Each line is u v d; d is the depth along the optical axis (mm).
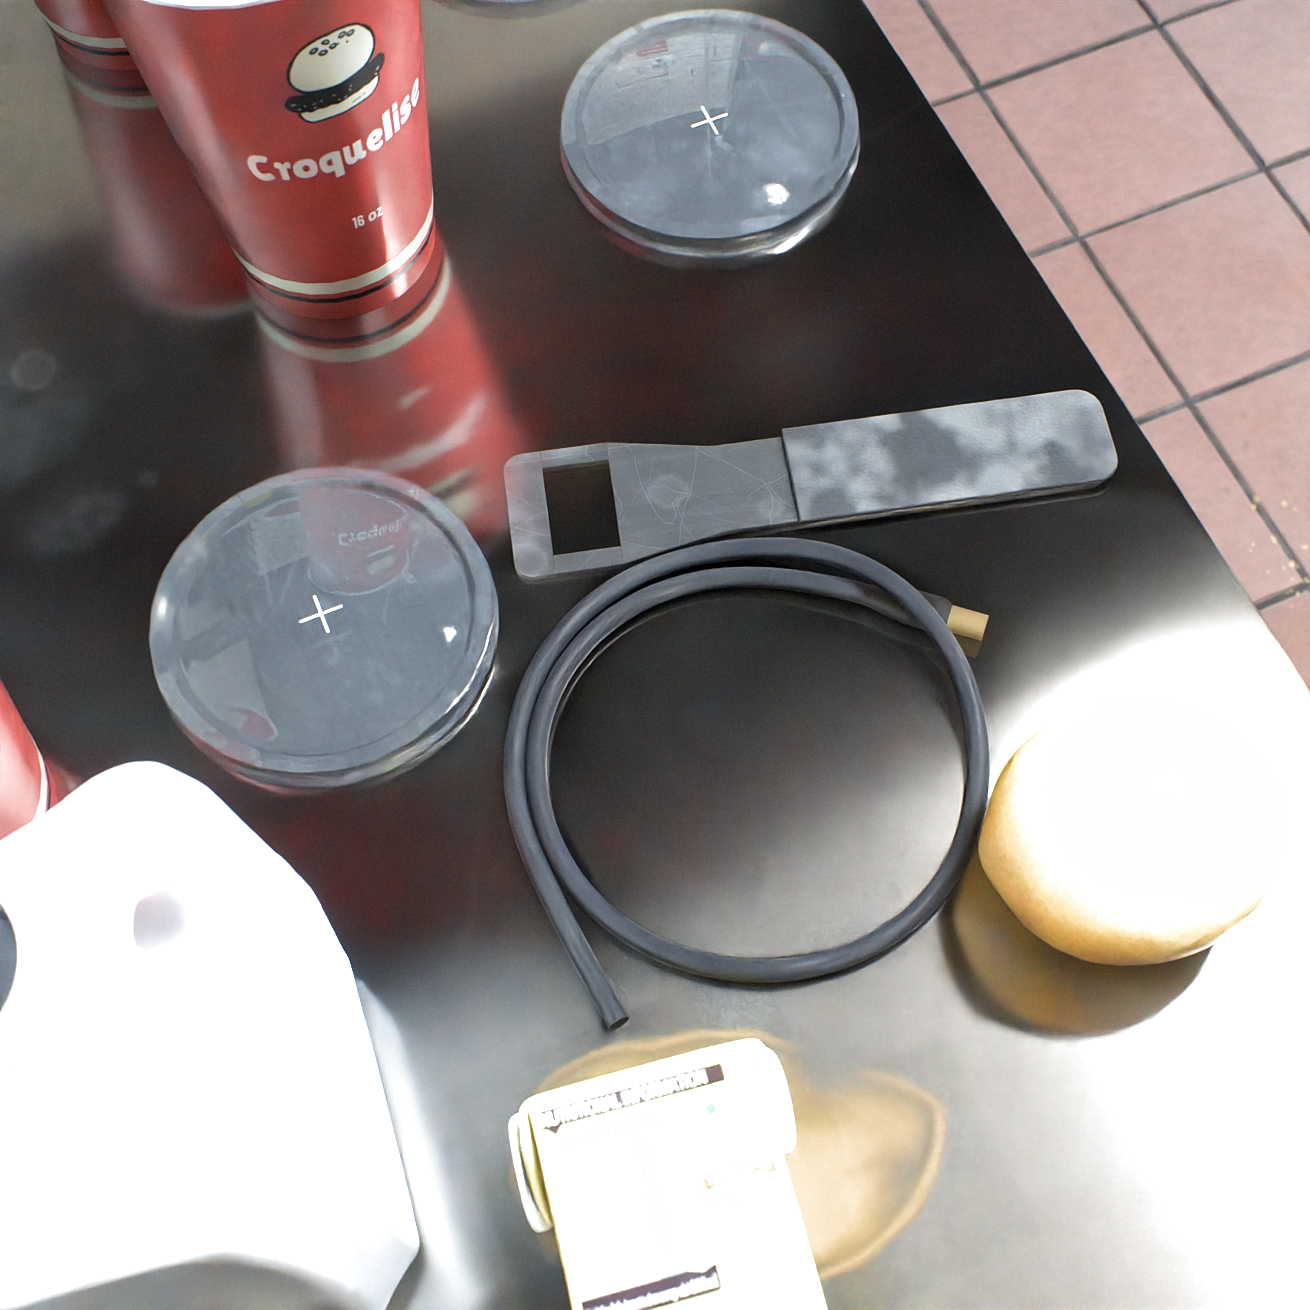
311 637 493
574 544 505
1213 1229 421
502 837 467
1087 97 1761
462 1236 423
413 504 511
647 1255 380
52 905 304
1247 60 1778
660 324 537
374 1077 414
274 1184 317
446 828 468
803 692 483
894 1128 432
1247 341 1630
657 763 475
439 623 495
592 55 585
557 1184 387
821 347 533
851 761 474
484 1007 447
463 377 530
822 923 455
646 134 570
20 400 530
